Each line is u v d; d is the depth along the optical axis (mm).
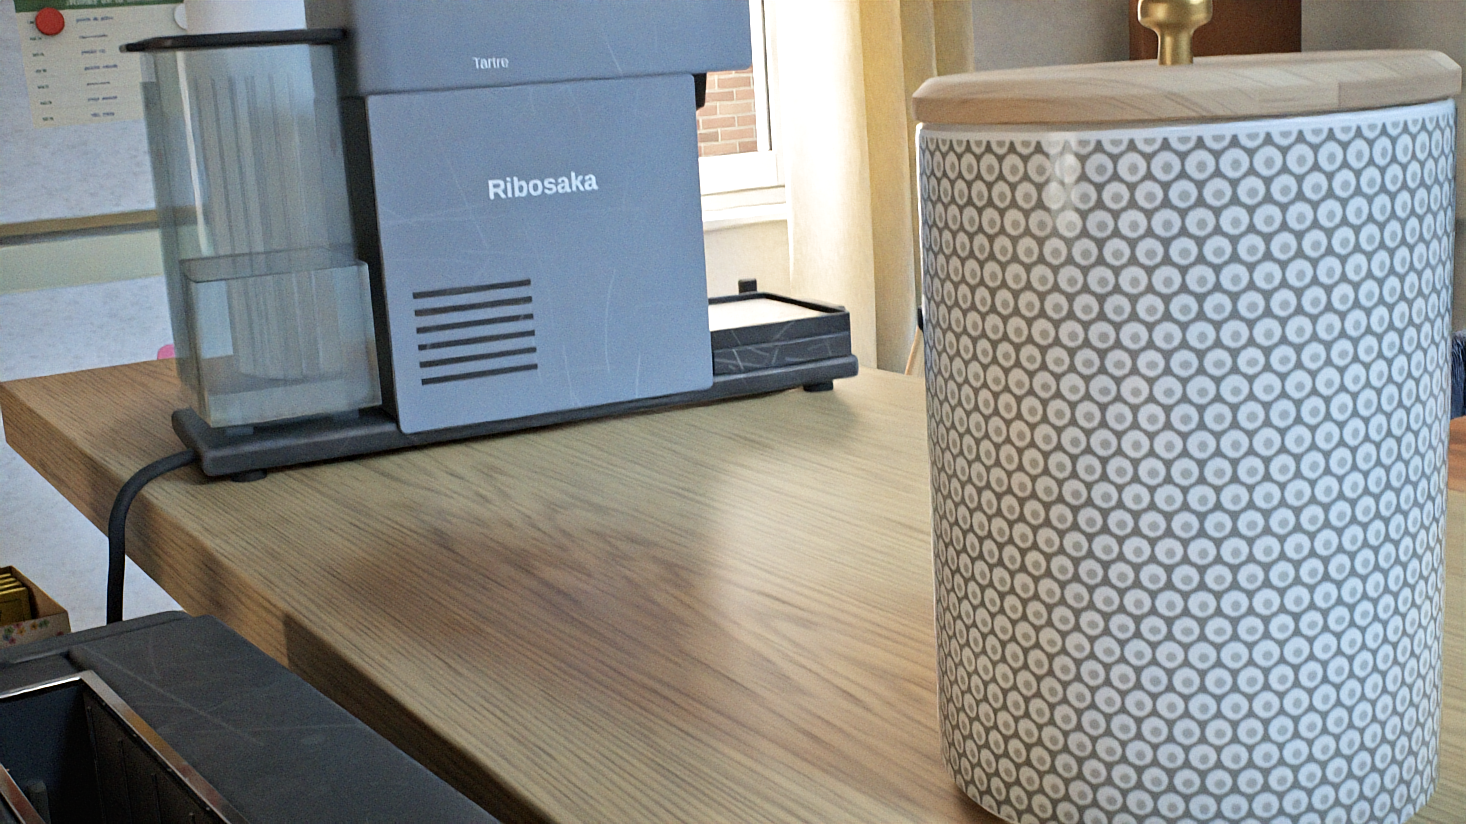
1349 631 351
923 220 383
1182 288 334
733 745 442
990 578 372
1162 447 341
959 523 380
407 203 762
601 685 490
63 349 1800
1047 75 358
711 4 809
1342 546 346
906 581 566
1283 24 3058
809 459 738
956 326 370
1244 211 329
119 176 1806
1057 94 336
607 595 570
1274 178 328
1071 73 362
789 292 3034
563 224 795
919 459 726
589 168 796
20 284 1804
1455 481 1794
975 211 357
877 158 2839
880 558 592
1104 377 343
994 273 355
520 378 798
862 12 2809
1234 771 353
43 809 491
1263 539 343
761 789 415
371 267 784
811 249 2854
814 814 400
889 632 519
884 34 2782
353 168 789
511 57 772
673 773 427
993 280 356
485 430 798
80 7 1761
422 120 759
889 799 405
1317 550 345
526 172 784
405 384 775
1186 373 337
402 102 754
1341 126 329
